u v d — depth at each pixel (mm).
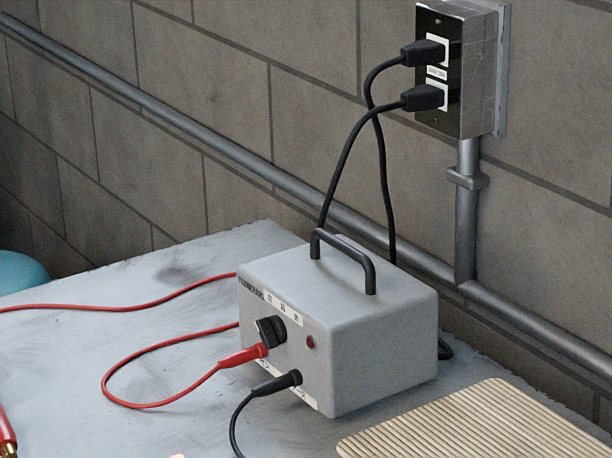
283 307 1160
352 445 1115
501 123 1277
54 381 1234
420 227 1460
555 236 1263
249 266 1222
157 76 1965
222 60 1768
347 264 1220
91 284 1421
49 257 2657
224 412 1175
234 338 1301
